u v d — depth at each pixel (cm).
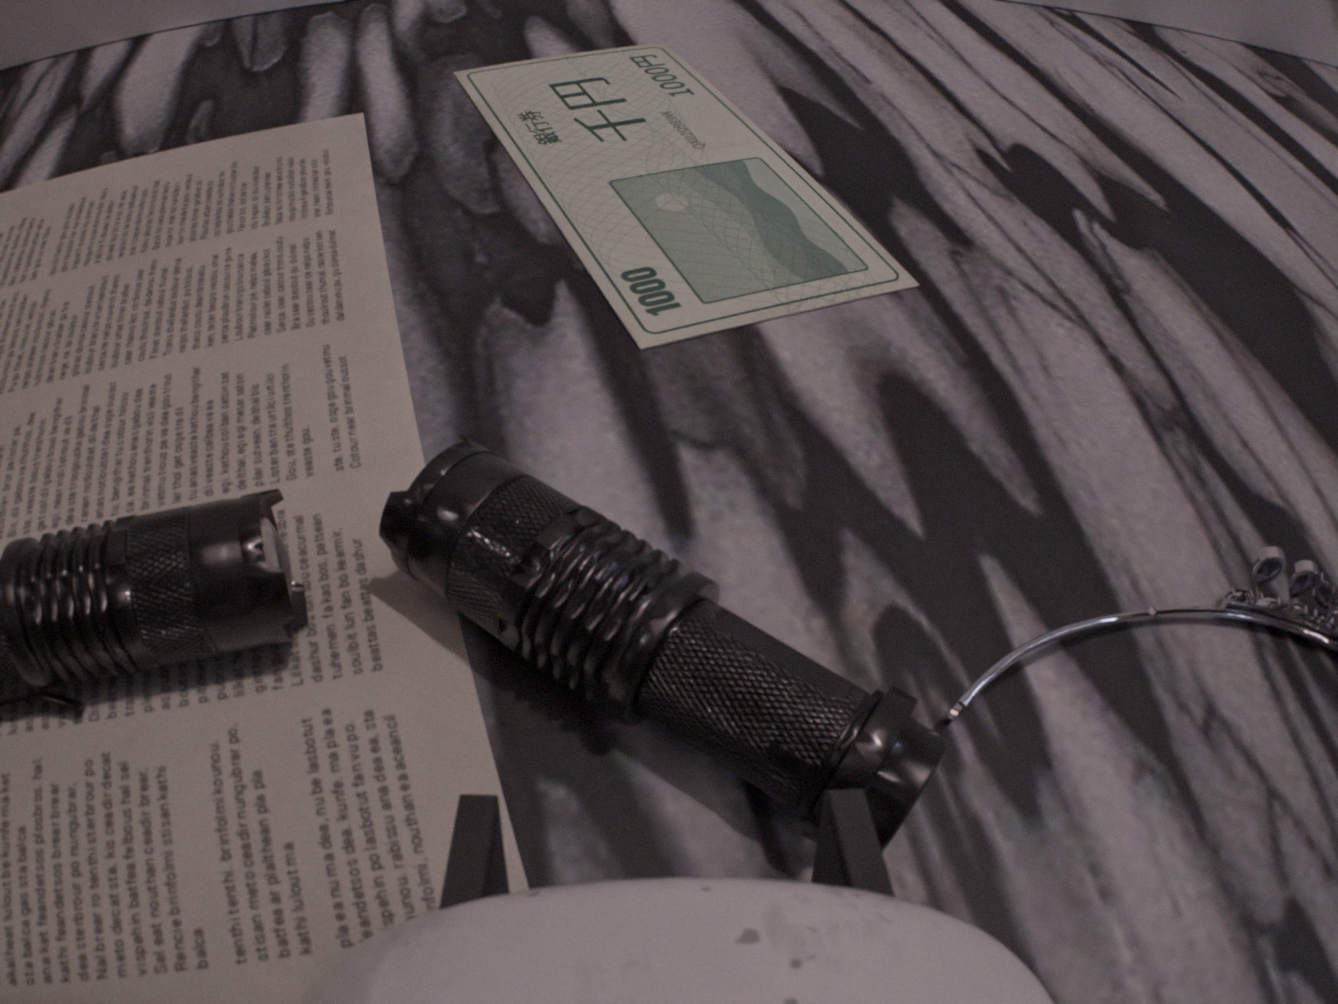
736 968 6.4
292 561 17.1
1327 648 17.5
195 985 12.0
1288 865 14.2
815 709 13.5
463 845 9.7
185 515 14.5
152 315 21.3
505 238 23.9
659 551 15.2
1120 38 39.9
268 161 26.0
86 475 18.0
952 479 19.7
